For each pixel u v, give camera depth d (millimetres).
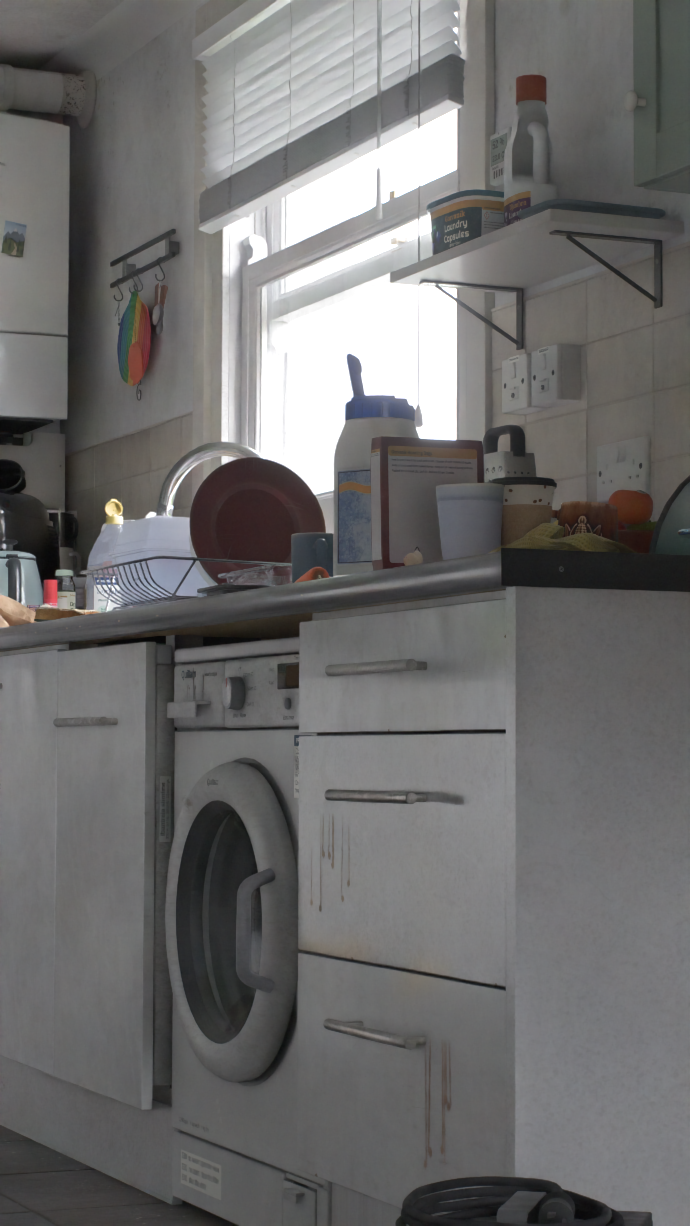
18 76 6246
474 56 4360
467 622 2990
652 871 2930
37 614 4626
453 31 4415
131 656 4066
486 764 2936
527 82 3995
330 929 3327
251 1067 3603
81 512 6288
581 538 3023
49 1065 4398
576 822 2895
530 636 2883
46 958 4429
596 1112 2886
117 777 4112
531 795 2874
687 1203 2926
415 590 3086
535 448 4149
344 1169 3267
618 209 3729
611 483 3902
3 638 4648
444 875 3028
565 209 3696
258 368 5423
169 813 4013
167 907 3878
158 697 4016
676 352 3758
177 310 5725
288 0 5111
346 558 3500
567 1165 2869
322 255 5111
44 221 6155
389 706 3180
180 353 5700
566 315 4066
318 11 4953
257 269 5393
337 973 3303
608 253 3906
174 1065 3970
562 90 4114
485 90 4322
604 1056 2894
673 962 2935
